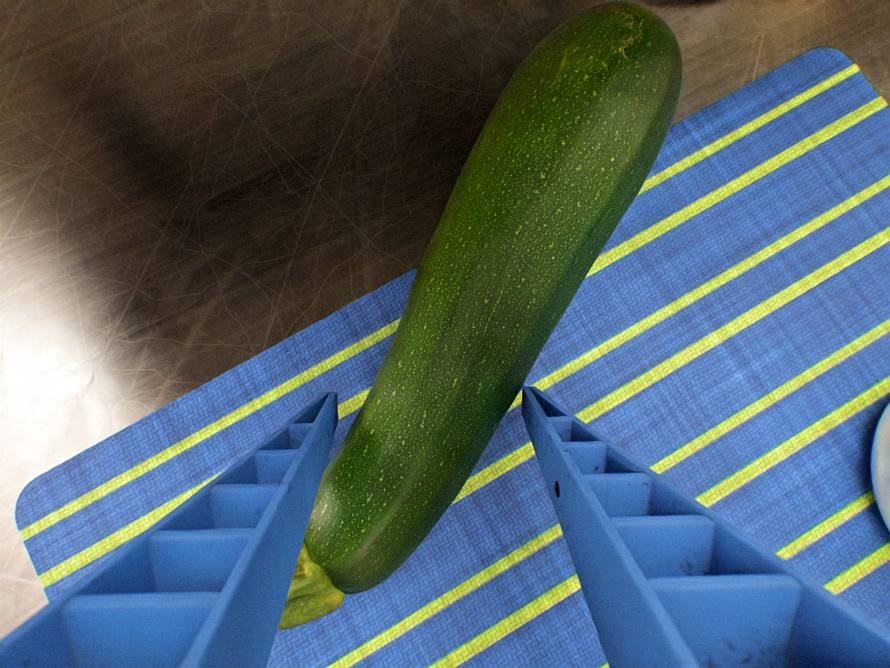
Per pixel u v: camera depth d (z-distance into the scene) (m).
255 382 0.182
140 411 0.182
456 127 0.201
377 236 0.193
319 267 0.191
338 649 0.168
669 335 0.186
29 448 0.180
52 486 0.176
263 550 0.090
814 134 0.199
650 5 0.210
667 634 0.067
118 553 0.086
